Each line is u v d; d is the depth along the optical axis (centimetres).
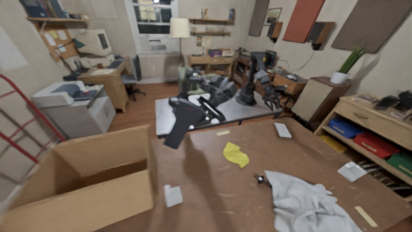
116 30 270.1
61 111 144.9
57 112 144.3
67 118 151.4
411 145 102.0
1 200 105.0
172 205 48.9
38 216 30.3
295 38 223.8
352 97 140.1
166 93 307.1
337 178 59.7
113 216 33.4
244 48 369.1
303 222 42.9
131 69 313.3
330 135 189.1
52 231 30.0
